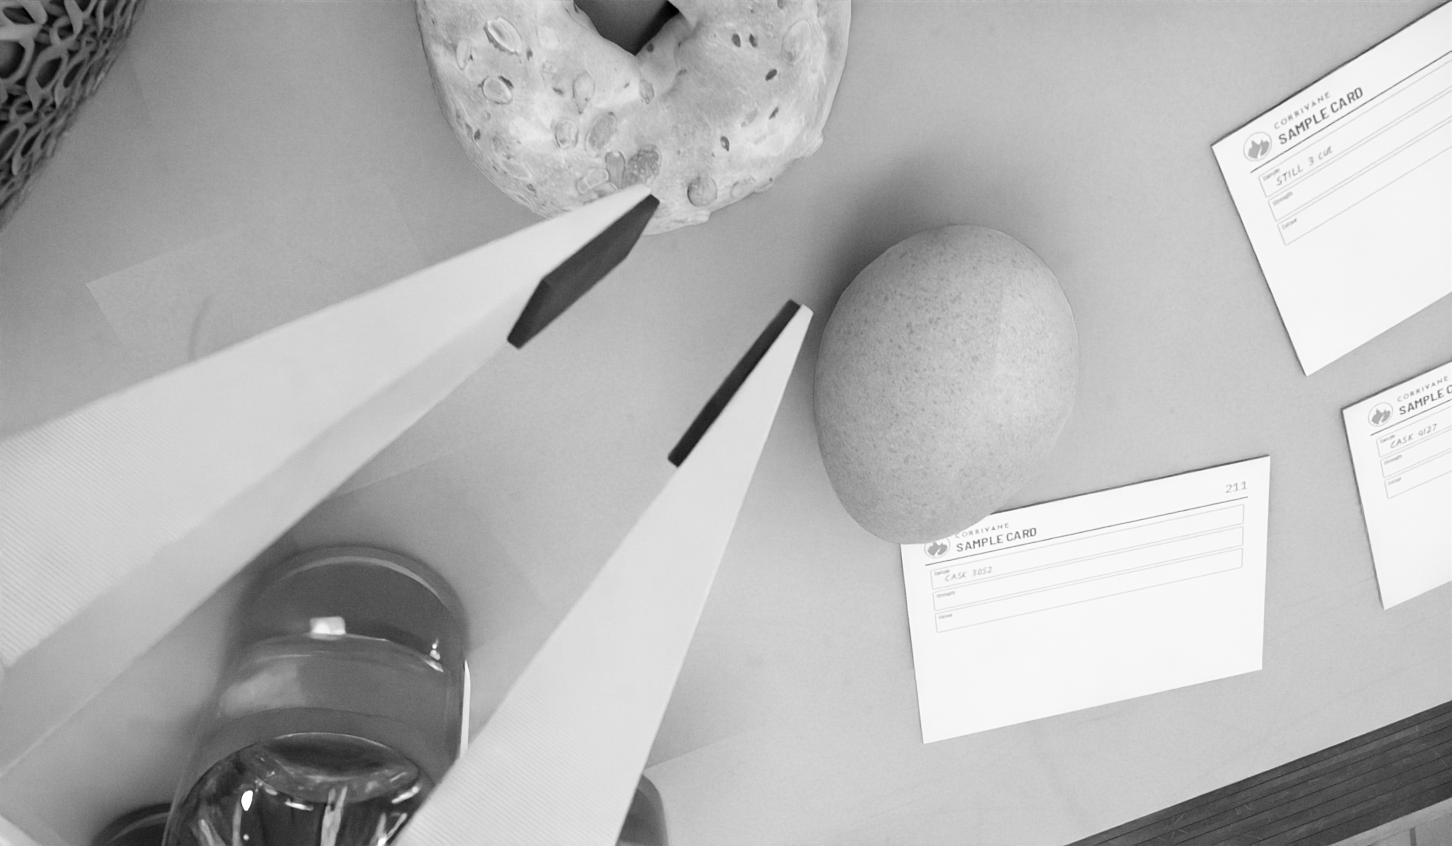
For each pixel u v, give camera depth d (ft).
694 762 1.264
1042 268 0.950
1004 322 0.911
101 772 1.166
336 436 0.368
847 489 1.002
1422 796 5.544
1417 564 1.287
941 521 0.986
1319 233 1.110
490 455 1.087
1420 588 1.301
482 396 1.063
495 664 1.179
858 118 1.009
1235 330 1.143
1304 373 1.172
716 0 0.876
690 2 0.888
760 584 1.185
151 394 0.329
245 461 0.330
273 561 1.100
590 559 1.146
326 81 0.939
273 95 0.938
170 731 1.158
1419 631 1.331
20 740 0.298
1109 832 5.349
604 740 0.328
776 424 1.115
